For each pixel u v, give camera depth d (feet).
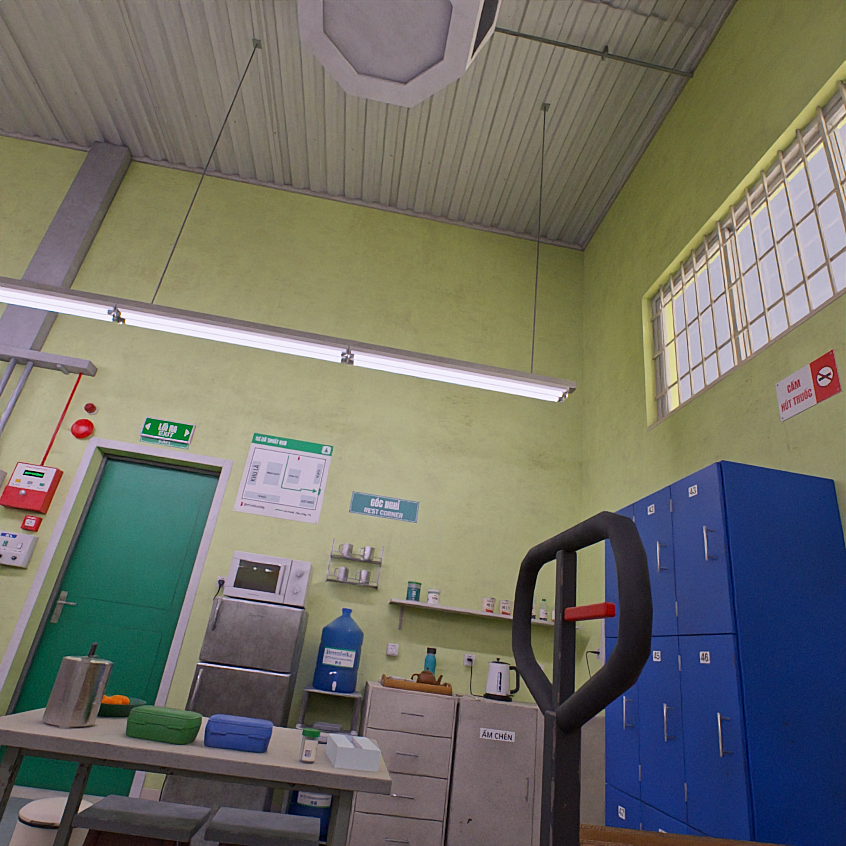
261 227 15.581
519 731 9.918
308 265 15.297
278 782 4.495
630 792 6.712
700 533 6.253
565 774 1.788
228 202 15.765
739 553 5.771
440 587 12.393
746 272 8.917
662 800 6.062
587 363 14.935
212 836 5.493
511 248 16.559
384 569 12.377
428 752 9.589
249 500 12.546
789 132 8.254
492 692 10.912
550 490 13.680
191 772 4.438
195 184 15.855
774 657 5.390
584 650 12.029
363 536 12.599
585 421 14.347
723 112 10.102
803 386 7.009
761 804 4.855
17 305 13.206
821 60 7.683
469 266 16.068
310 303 14.825
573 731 1.819
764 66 9.041
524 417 14.378
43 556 11.480
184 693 10.893
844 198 7.089
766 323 8.160
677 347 10.687
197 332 9.400
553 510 13.485
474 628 12.150
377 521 12.778
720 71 10.456
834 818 4.890
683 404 9.763
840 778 5.031
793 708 5.222
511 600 12.499
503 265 16.260
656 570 7.034
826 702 5.287
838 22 7.460
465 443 13.856
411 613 12.089
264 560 10.488
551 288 16.175
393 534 12.712
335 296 15.022
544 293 16.066
